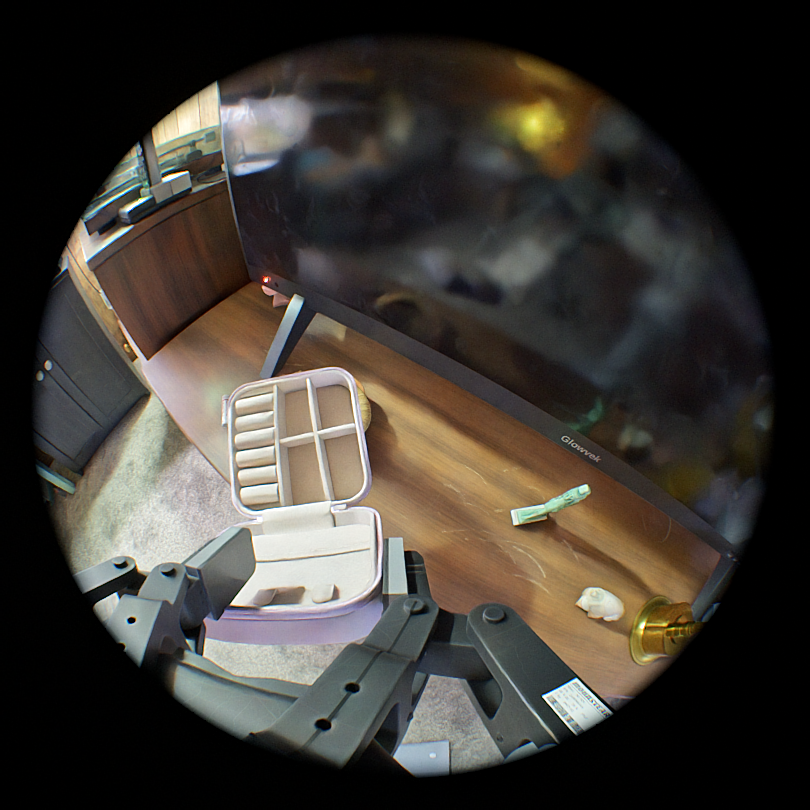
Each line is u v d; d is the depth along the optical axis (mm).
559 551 257
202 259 385
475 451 317
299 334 349
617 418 193
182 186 269
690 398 137
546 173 110
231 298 436
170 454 839
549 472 309
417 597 62
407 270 216
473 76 81
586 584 234
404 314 254
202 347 368
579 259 136
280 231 257
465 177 137
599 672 169
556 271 151
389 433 321
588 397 199
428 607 58
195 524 725
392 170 156
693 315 106
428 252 194
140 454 813
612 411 192
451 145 125
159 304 353
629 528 270
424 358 283
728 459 131
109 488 705
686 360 126
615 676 161
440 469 302
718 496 153
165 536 677
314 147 163
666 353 134
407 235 192
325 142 156
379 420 329
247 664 512
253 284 462
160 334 382
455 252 182
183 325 421
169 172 285
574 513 282
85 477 691
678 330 119
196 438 289
